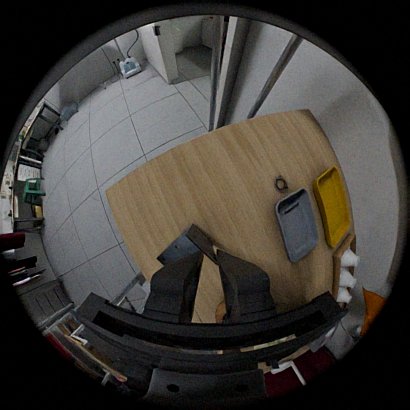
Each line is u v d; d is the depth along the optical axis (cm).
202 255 12.8
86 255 100.7
